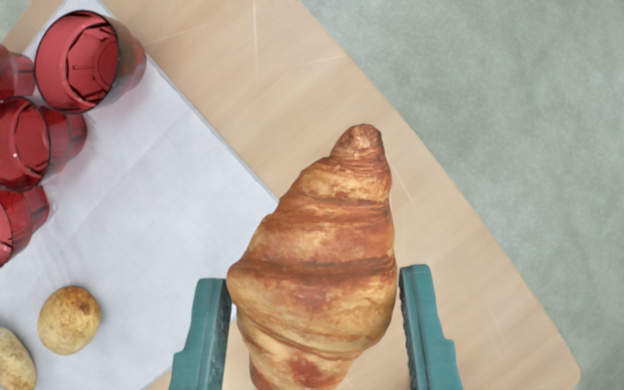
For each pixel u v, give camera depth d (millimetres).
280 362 163
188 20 381
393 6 982
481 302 456
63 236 425
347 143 156
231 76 395
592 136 1066
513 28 997
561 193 1101
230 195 420
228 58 391
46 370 467
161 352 459
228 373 468
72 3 368
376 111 406
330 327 148
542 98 1040
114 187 414
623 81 1030
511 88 1033
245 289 156
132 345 457
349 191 154
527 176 1087
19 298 442
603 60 1016
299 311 147
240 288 158
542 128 1058
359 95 402
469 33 1000
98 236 426
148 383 470
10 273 434
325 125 408
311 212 156
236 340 457
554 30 998
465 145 1064
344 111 405
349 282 148
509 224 1116
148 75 390
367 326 153
